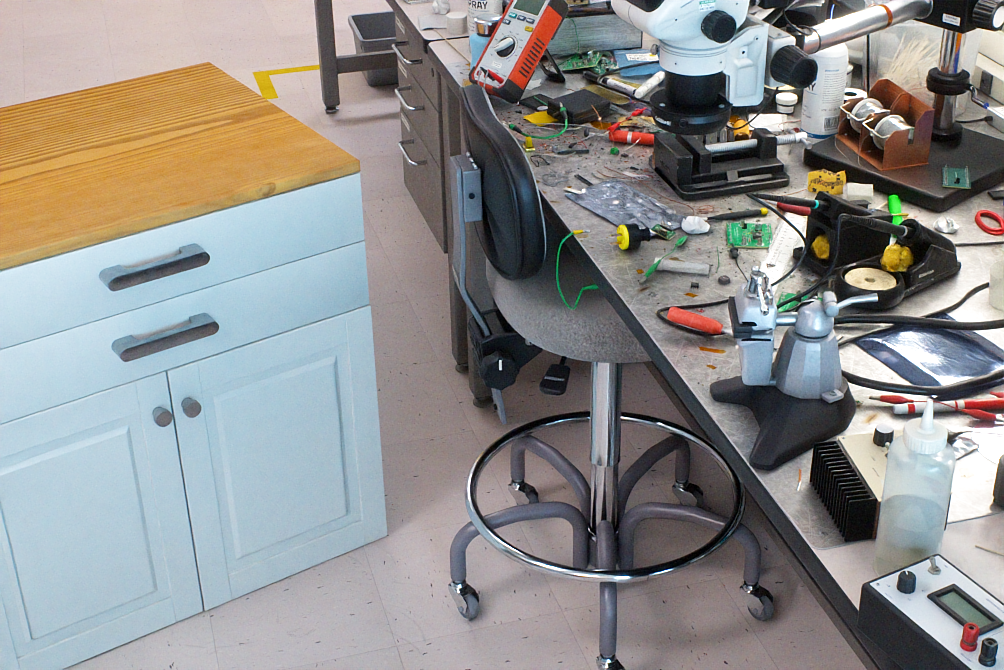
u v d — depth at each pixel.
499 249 2.191
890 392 1.731
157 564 2.543
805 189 2.200
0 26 5.590
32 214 2.274
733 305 1.664
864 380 1.713
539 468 3.007
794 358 1.651
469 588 2.597
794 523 1.518
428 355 3.407
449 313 3.579
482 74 2.561
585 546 2.629
